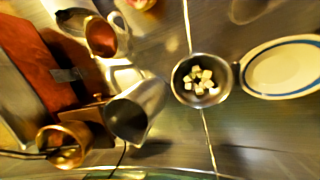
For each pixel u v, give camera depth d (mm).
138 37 290
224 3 229
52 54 353
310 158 263
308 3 209
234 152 293
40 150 259
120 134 197
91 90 388
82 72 373
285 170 247
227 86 227
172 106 324
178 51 273
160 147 362
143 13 270
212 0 232
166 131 357
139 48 298
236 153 290
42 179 431
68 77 369
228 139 308
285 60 213
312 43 194
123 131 206
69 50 359
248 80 228
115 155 391
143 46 293
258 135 285
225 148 307
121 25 293
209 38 249
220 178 255
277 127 270
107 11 293
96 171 371
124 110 242
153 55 293
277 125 269
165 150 345
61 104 343
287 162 259
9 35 296
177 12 251
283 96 218
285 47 203
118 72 338
